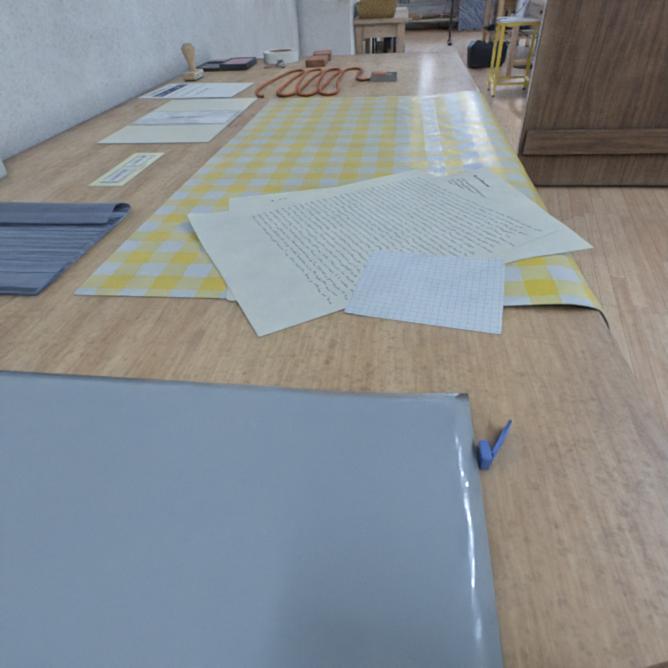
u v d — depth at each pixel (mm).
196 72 1116
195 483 230
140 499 225
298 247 417
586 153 2657
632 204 2573
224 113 834
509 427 242
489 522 208
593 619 176
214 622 180
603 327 312
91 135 766
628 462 229
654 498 213
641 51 2352
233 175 579
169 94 1001
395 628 175
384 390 275
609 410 255
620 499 213
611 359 287
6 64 684
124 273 398
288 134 713
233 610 183
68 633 180
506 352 297
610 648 168
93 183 580
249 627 178
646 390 1482
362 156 614
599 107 2526
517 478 225
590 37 2344
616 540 199
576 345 299
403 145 643
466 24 7674
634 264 2080
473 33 8889
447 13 9448
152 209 508
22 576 198
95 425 264
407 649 170
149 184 570
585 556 194
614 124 2567
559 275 353
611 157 2671
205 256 415
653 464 227
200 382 287
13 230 471
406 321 327
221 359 304
